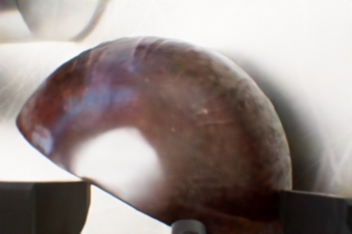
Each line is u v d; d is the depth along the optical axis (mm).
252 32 361
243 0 361
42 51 401
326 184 357
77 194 262
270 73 360
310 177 359
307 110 356
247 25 362
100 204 399
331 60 350
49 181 239
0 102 413
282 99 360
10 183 213
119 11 383
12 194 210
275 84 360
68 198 251
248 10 361
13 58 407
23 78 406
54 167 406
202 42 370
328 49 350
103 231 400
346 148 352
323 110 354
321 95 353
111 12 385
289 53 356
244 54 364
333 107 352
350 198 214
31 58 403
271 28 358
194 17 370
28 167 411
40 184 220
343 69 349
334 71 350
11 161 414
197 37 371
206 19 368
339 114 351
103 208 398
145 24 379
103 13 387
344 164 353
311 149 358
